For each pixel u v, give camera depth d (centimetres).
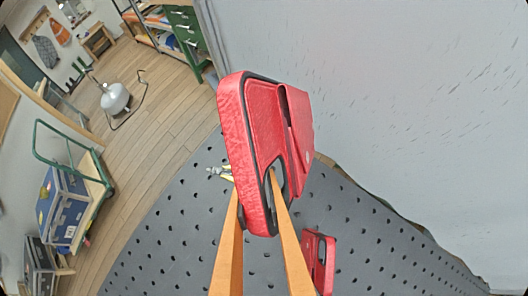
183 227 33.4
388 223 31.3
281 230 5.5
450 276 20.9
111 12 185.0
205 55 149.7
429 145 14.9
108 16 185.2
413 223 84.7
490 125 6.6
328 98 22.2
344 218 32.7
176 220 34.0
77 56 172.3
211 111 137.0
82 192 82.4
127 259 29.6
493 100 5.4
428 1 5.8
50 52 109.3
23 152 42.8
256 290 27.8
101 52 219.5
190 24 77.0
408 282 24.2
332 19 12.5
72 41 147.0
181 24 80.0
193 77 154.6
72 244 71.6
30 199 51.5
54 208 54.2
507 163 5.7
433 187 18.9
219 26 23.5
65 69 162.5
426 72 10.5
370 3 9.2
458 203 14.9
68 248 76.1
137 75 167.2
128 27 172.1
